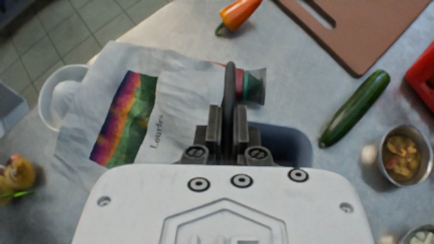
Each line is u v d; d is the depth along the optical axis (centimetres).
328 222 10.2
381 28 61.0
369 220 51.7
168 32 60.9
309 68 59.4
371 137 55.9
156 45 60.1
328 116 56.8
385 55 60.7
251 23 61.8
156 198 10.9
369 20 61.5
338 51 59.1
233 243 9.3
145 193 11.1
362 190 53.2
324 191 11.5
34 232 49.6
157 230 9.7
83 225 9.8
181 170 12.3
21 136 54.6
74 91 51.3
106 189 11.3
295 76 58.8
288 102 57.4
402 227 51.2
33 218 50.3
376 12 62.2
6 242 48.6
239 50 60.1
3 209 50.4
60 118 55.3
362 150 55.2
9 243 48.6
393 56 60.7
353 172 54.1
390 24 61.4
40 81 149.7
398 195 52.9
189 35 60.8
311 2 63.2
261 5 63.1
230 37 60.8
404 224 51.4
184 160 15.2
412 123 56.8
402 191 53.1
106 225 9.8
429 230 47.8
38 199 51.4
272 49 60.3
